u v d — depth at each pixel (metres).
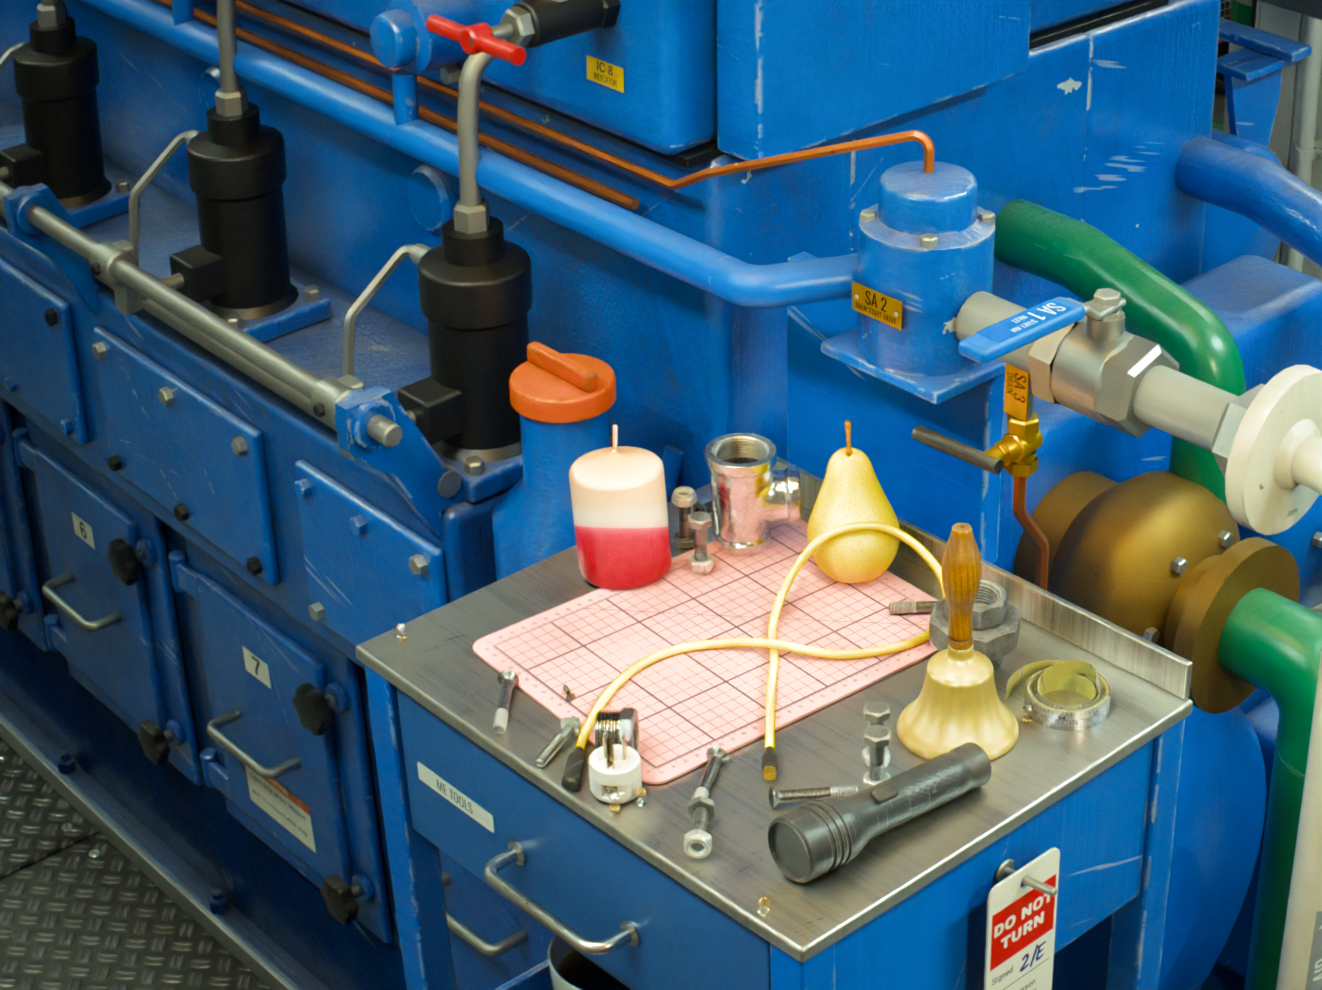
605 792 1.560
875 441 1.965
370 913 2.522
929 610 1.783
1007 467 1.810
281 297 2.295
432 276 1.984
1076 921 1.701
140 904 2.724
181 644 2.674
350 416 1.905
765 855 1.528
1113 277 2.151
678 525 1.891
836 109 1.958
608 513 1.768
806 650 1.720
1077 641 1.758
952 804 1.585
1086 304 1.698
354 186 2.315
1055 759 1.635
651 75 1.895
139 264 2.427
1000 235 2.220
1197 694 2.076
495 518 1.987
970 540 1.589
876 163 2.078
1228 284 2.428
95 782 3.027
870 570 1.801
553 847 1.626
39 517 2.877
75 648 2.856
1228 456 1.625
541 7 1.844
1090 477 2.195
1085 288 2.168
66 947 2.640
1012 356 1.755
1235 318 2.361
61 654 2.969
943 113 2.123
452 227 2.000
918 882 1.516
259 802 2.601
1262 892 2.139
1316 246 2.327
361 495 2.099
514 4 1.852
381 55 2.010
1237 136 2.620
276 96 2.369
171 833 2.895
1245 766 2.446
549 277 2.133
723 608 1.781
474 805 1.681
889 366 1.805
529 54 1.996
